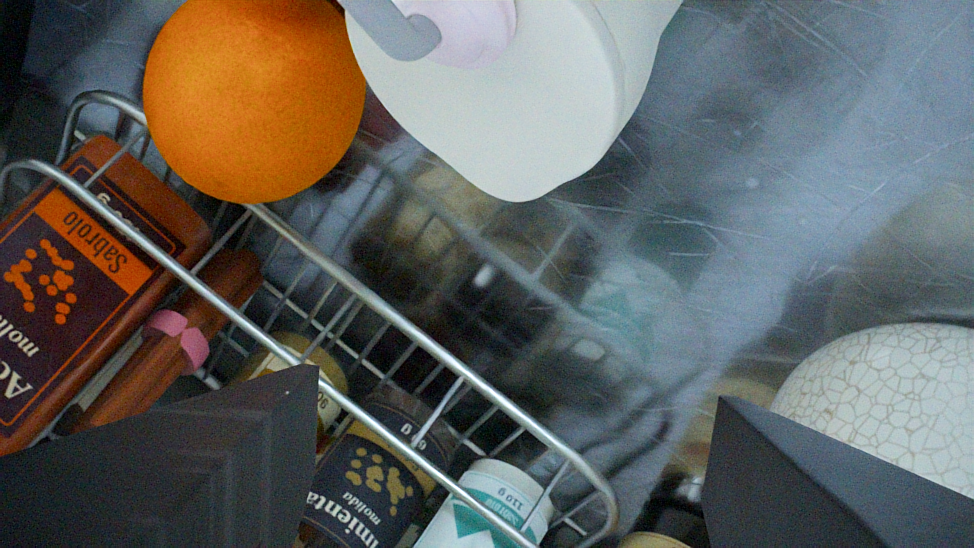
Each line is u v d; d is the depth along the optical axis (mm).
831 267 448
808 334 475
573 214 495
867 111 398
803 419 421
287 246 606
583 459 550
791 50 398
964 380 394
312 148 450
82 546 69
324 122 448
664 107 438
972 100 377
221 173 448
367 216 560
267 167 447
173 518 76
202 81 437
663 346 520
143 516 74
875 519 84
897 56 380
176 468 83
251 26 439
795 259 454
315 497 535
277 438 101
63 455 83
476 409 617
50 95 623
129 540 71
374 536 536
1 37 624
